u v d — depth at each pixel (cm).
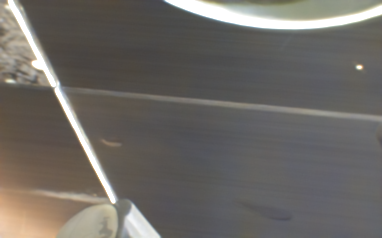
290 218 39.9
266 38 27.3
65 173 40.1
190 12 26.8
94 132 35.7
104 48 29.6
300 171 35.3
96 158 38.8
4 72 32.5
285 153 34.1
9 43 30.5
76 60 30.7
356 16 21.6
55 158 38.8
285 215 39.7
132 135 35.2
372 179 34.7
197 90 31.0
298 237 41.8
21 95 33.9
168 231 44.4
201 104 31.9
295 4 22.3
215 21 27.0
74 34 29.2
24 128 36.6
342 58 27.5
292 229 41.0
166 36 28.2
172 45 28.7
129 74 30.9
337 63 27.8
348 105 30.0
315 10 22.1
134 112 33.4
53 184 41.6
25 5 28.2
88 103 33.5
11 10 28.6
